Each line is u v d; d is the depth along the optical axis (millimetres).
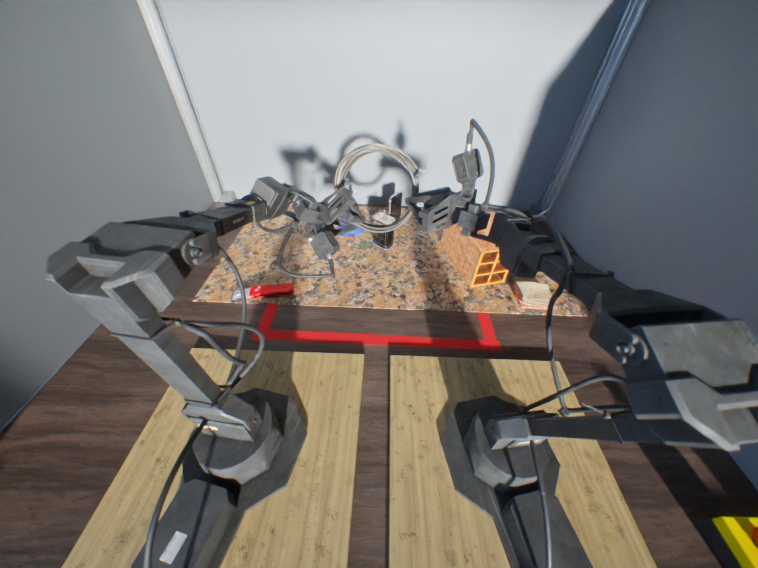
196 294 846
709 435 187
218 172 1190
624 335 228
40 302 620
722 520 465
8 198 561
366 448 567
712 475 557
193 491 453
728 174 608
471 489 507
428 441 569
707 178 647
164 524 423
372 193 1244
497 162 1149
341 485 511
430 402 626
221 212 401
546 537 385
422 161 1151
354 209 682
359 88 990
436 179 1199
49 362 642
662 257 744
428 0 842
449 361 702
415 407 617
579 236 1062
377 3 848
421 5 850
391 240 1026
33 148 597
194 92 1005
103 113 741
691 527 497
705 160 653
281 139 1104
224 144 1119
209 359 680
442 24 877
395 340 755
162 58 910
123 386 637
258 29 891
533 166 1157
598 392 672
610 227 919
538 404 444
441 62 939
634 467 561
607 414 279
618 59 895
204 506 440
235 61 945
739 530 454
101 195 744
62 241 658
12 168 565
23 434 560
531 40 899
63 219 658
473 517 486
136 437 565
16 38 563
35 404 602
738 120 594
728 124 612
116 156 781
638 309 252
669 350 213
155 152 912
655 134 777
